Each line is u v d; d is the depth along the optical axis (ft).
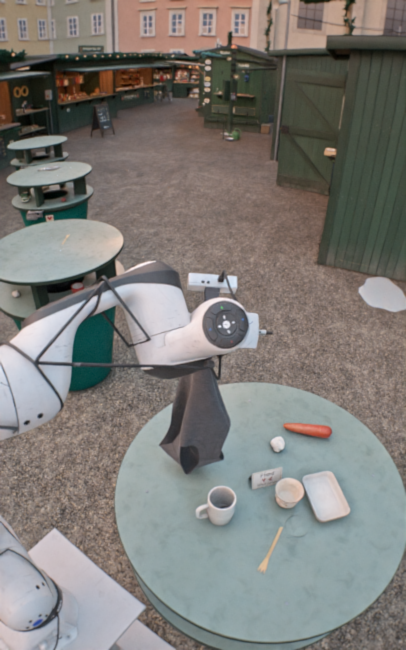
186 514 3.334
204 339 1.816
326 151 15.930
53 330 1.553
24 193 11.966
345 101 10.787
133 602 2.790
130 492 3.487
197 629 3.131
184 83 65.517
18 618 1.687
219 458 3.481
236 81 32.658
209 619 2.599
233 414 4.302
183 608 2.663
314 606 2.669
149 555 3.008
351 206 12.673
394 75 9.863
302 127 19.630
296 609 2.656
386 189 11.935
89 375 8.666
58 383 1.495
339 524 3.250
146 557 2.992
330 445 3.972
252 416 4.285
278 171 21.665
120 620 2.662
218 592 2.775
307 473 3.699
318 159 20.183
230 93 32.861
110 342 8.772
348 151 11.670
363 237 13.140
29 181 11.318
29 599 1.749
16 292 7.411
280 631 2.520
